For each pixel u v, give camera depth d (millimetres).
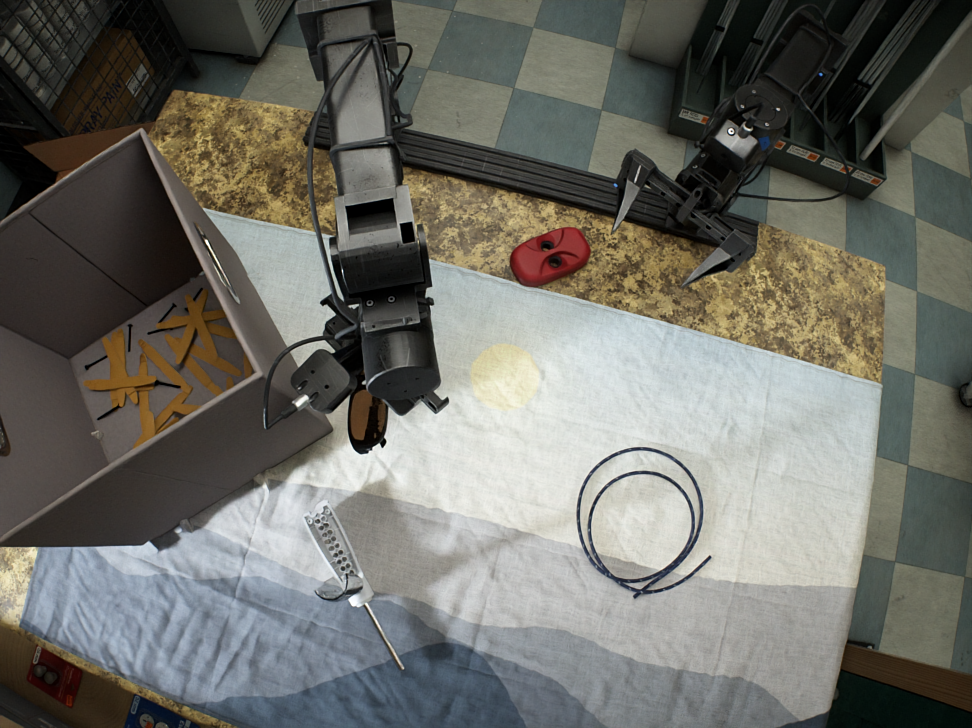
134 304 857
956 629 1488
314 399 553
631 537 807
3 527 508
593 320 887
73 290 741
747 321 890
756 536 807
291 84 1940
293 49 1982
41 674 992
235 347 867
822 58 688
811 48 690
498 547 803
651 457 836
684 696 750
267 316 841
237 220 925
